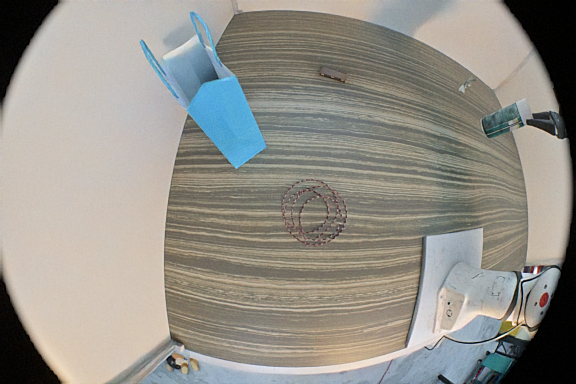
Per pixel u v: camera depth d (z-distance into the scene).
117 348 0.128
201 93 0.186
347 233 0.353
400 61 0.474
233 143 0.314
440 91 0.448
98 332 0.107
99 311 0.130
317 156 0.389
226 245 0.352
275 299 0.327
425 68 0.475
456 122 0.417
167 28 0.232
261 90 0.432
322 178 0.378
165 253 0.348
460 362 0.589
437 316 0.269
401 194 0.367
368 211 0.361
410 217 0.355
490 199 0.353
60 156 0.098
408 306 0.307
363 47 0.483
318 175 0.380
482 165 0.382
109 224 0.196
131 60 0.181
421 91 0.441
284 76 0.443
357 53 0.472
